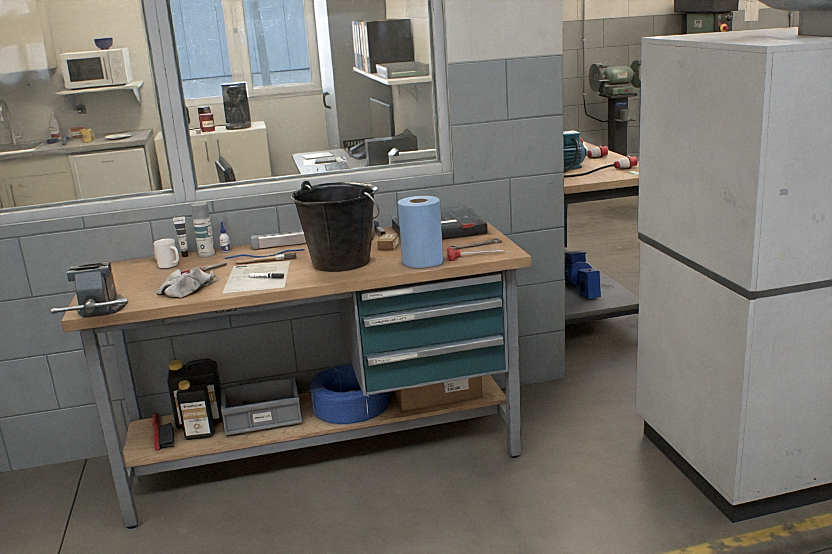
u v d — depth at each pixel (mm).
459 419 3240
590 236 5968
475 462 3177
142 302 2659
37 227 3051
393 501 2963
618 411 3482
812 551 2536
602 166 4088
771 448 2613
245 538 2805
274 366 3457
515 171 3436
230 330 3360
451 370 2975
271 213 3247
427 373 2956
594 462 3119
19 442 3296
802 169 2307
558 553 2624
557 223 3558
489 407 3255
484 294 2910
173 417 3286
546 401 3612
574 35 7110
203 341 3348
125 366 3205
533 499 2917
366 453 3293
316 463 3245
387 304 2833
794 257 2396
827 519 2681
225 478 3179
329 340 3478
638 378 3226
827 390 2593
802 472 2681
